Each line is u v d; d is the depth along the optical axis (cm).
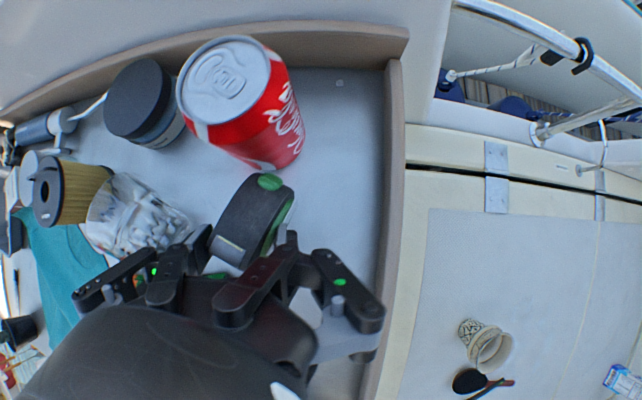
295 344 7.0
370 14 16.5
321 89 22.3
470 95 102.4
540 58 19.9
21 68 14.9
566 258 37.8
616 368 31.4
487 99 101.6
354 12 16.5
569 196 37.9
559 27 39.7
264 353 6.6
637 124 57.8
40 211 15.8
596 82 52.2
